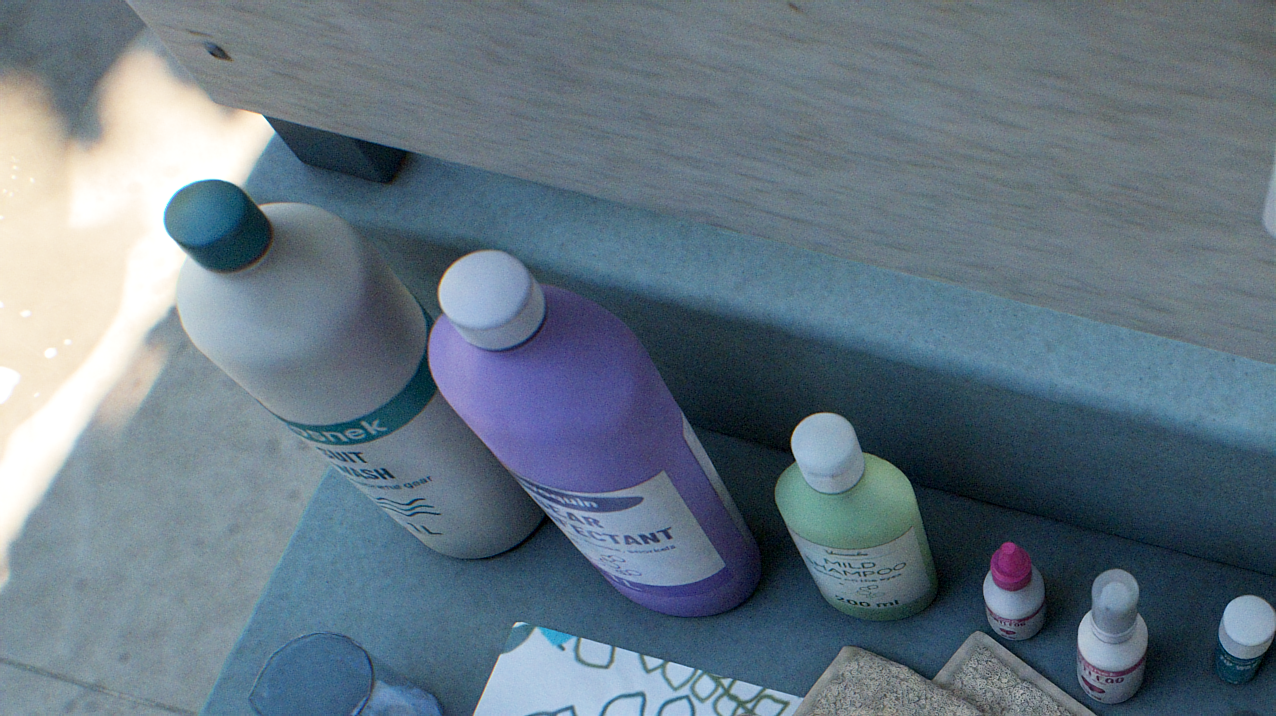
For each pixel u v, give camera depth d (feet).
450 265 2.116
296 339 1.744
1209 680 2.304
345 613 2.344
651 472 1.852
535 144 1.786
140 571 5.364
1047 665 2.313
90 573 5.362
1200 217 1.542
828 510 1.944
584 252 2.037
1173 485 2.125
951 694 2.250
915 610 2.316
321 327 1.752
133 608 5.314
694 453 1.938
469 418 1.731
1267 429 1.941
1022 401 2.006
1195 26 1.281
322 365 1.784
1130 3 1.277
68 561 5.378
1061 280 1.738
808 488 1.936
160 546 5.399
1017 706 2.273
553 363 1.667
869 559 2.068
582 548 2.123
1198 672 2.309
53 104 6.097
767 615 2.343
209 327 1.736
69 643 5.267
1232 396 1.958
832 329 1.997
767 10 1.424
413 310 1.914
